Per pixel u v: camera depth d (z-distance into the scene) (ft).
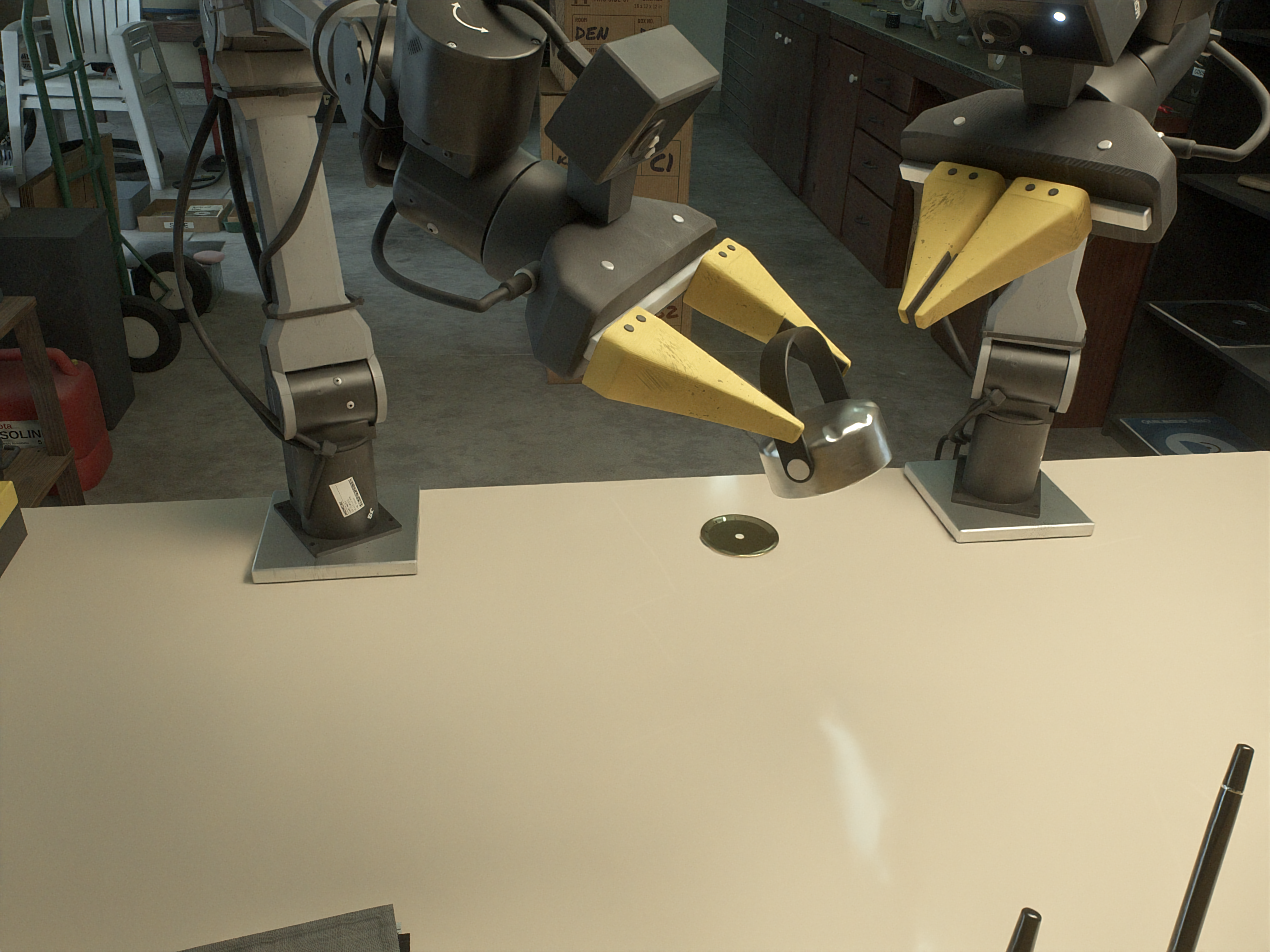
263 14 2.213
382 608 2.754
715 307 1.686
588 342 1.427
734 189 18.542
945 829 2.175
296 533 2.944
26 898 1.962
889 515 3.252
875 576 2.961
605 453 9.890
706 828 2.153
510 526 3.121
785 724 2.427
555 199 1.535
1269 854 2.154
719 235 16.110
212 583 2.825
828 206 16.388
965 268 1.614
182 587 2.805
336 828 2.122
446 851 2.081
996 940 1.952
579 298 1.399
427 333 12.298
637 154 1.450
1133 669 2.647
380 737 2.346
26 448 8.438
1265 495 3.444
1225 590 2.964
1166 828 2.201
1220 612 2.872
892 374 11.730
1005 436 3.117
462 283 13.832
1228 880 2.093
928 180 1.736
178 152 19.364
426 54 1.411
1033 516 3.176
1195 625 2.816
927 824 2.184
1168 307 9.689
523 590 2.844
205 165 18.498
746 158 20.642
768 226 16.621
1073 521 3.169
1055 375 3.005
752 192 18.404
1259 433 9.929
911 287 1.645
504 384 11.148
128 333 10.797
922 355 12.237
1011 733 2.429
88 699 2.423
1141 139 1.567
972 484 3.251
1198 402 10.501
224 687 2.472
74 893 1.974
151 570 2.867
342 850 2.075
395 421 10.312
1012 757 2.362
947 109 1.777
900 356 12.189
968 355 11.623
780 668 2.599
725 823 2.167
